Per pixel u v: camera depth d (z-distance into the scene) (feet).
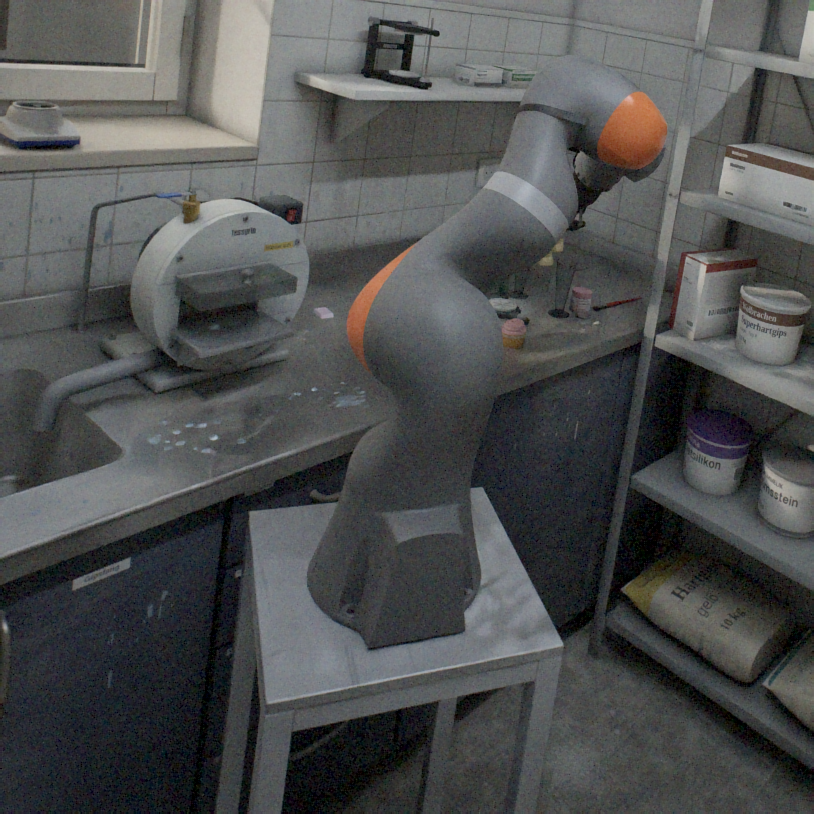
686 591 7.317
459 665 3.598
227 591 4.561
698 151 8.168
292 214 5.477
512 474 6.346
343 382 5.460
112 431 4.537
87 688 4.048
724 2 8.022
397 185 7.634
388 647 3.628
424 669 3.545
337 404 5.184
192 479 4.248
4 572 3.572
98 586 3.987
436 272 3.910
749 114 7.750
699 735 6.880
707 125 8.108
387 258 7.642
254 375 5.368
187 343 4.822
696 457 7.226
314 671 3.446
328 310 6.475
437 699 3.586
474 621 3.855
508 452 6.252
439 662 3.593
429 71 7.654
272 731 3.296
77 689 4.010
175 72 6.888
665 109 8.386
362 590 3.768
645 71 8.523
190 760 4.597
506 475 6.290
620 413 7.392
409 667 3.542
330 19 6.748
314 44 6.681
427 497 3.757
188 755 4.580
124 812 4.343
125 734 4.257
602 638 7.753
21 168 5.232
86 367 5.135
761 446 7.795
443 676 3.571
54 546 3.714
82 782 4.127
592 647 7.523
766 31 7.680
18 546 3.607
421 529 3.638
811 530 6.812
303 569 4.003
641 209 8.562
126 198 5.336
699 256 7.227
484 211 4.001
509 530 6.461
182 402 4.926
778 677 6.741
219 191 6.310
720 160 8.028
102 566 3.982
